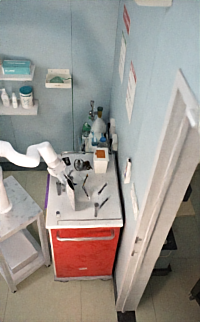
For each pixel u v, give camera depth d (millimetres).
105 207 1905
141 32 1410
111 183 2053
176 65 914
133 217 1631
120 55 2064
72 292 2439
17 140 3023
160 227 1464
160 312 2373
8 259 2348
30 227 2842
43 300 2382
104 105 2779
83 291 2450
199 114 724
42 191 3158
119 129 2157
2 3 2091
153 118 1192
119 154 2163
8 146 1538
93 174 2102
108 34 2297
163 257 2370
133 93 1592
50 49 2353
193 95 776
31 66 2421
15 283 2330
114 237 1966
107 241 1998
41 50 2354
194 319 2353
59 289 2450
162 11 1064
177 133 1014
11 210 1976
